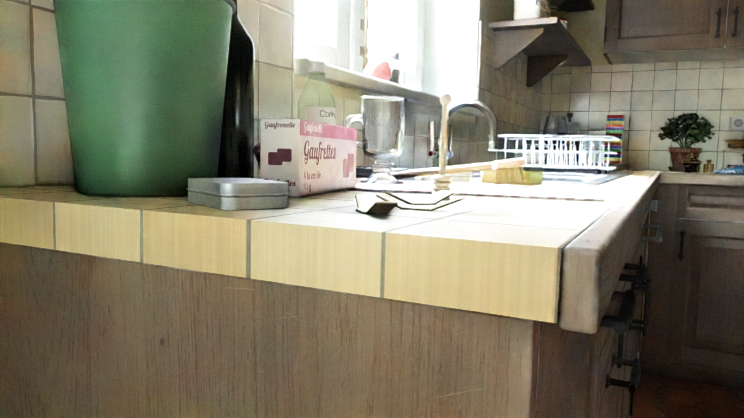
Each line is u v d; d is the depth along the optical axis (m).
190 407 0.431
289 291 0.383
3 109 0.632
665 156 2.972
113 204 0.476
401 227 0.371
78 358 0.486
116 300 0.460
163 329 0.438
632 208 0.565
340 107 1.276
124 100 0.531
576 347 0.534
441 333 0.337
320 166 0.652
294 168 0.595
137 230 0.441
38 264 0.501
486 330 0.325
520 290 0.312
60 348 0.496
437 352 0.339
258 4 1.005
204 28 0.558
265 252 0.388
